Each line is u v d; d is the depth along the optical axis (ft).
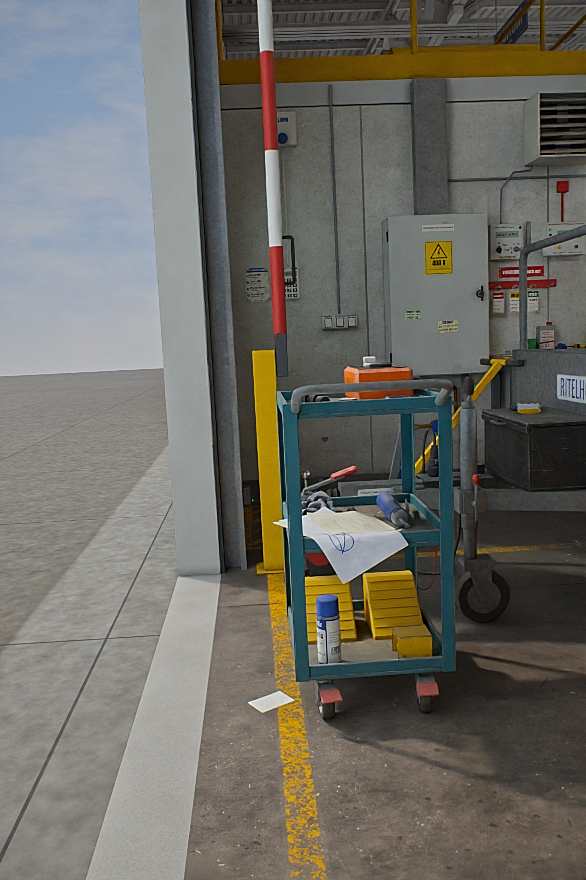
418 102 15.023
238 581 10.968
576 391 9.496
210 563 11.354
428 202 15.304
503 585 8.891
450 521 6.580
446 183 15.271
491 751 6.196
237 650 8.503
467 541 8.815
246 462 16.146
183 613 9.766
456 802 5.541
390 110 15.299
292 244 10.782
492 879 4.733
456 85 15.298
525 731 6.478
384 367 7.151
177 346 10.883
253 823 5.414
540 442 8.495
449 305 15.191
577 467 8.558
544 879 4.708
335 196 15.418
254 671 7.937
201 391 10.991
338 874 4.850
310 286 15.704
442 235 14.991
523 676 7.514
